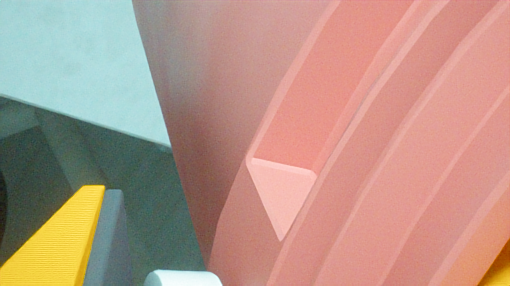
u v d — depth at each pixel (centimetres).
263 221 14.2
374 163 13.3
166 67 24.0
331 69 14.8
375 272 13.2
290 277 13.7
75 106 50.6
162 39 24.4
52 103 50.0
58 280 12.9
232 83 19.0
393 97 13.0
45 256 13.4
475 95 12.6
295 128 15.0
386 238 13.1
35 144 104.8
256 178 14.7
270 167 15.1
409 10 14.7
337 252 13.1
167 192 92.6
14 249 103.5
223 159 18.9
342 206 13.4
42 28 47.9
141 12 27.7
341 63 14.8
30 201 103.5
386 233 13.0
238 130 18.3
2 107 90.7
